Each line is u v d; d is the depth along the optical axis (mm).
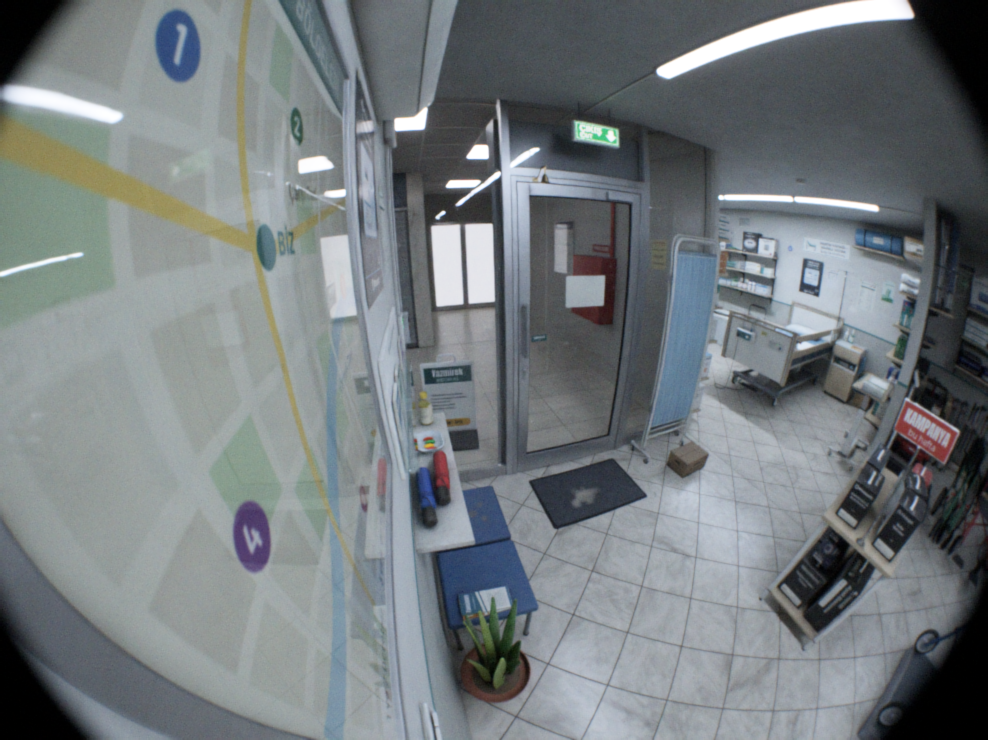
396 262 1561
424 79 651
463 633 1245
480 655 841
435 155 3519
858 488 681
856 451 1815
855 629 498
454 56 969
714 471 2175
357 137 493
